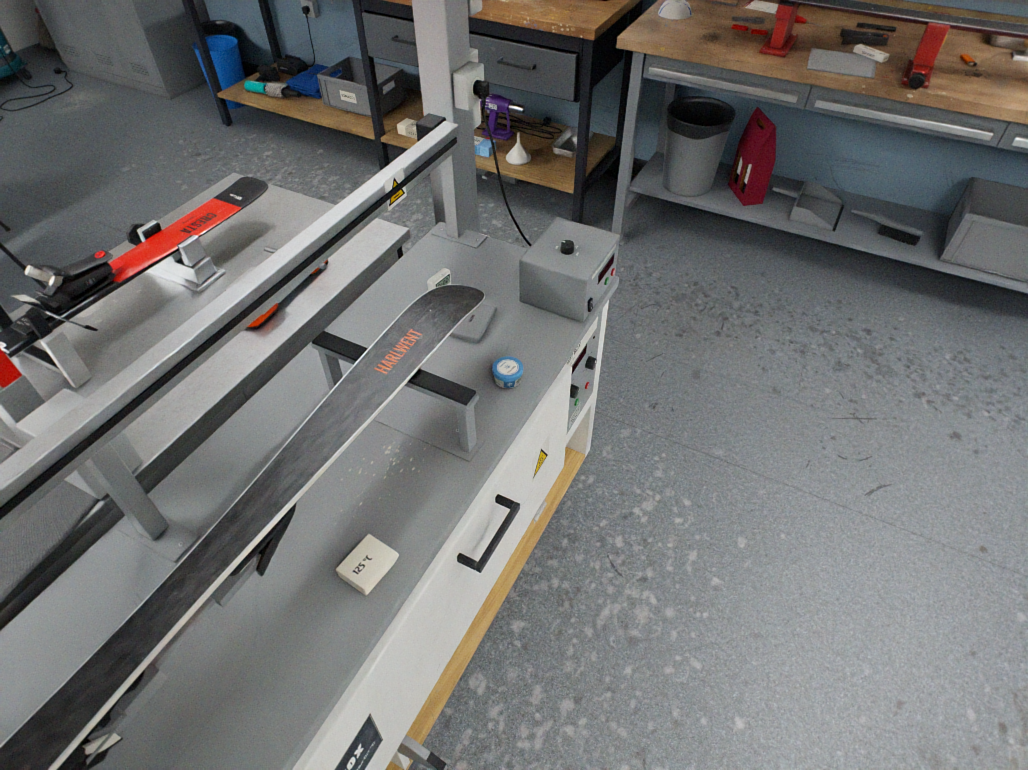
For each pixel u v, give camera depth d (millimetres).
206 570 976
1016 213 2705
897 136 2833
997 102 2077
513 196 3403
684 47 2391
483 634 1792
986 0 2419
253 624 1086
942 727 1701
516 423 1370
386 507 1235
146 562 1162
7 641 1070
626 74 3121
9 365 1147
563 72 2705
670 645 1844
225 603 1003
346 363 1490
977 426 2365
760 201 2965
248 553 1025
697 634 1864
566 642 1851
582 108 2789
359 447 1330
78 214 3307
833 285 2903
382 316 1597
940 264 2671
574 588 1958
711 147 2835
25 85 4319
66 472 980
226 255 1732
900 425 2370
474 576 1407
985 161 2743
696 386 2503
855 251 3069
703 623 1886
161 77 4066
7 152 3729
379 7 2938
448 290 1430
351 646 1060
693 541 2061
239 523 1028
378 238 1780
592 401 2007
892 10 2154
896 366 2568
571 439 2174
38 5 4168
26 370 1452
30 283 2940
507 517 1311
